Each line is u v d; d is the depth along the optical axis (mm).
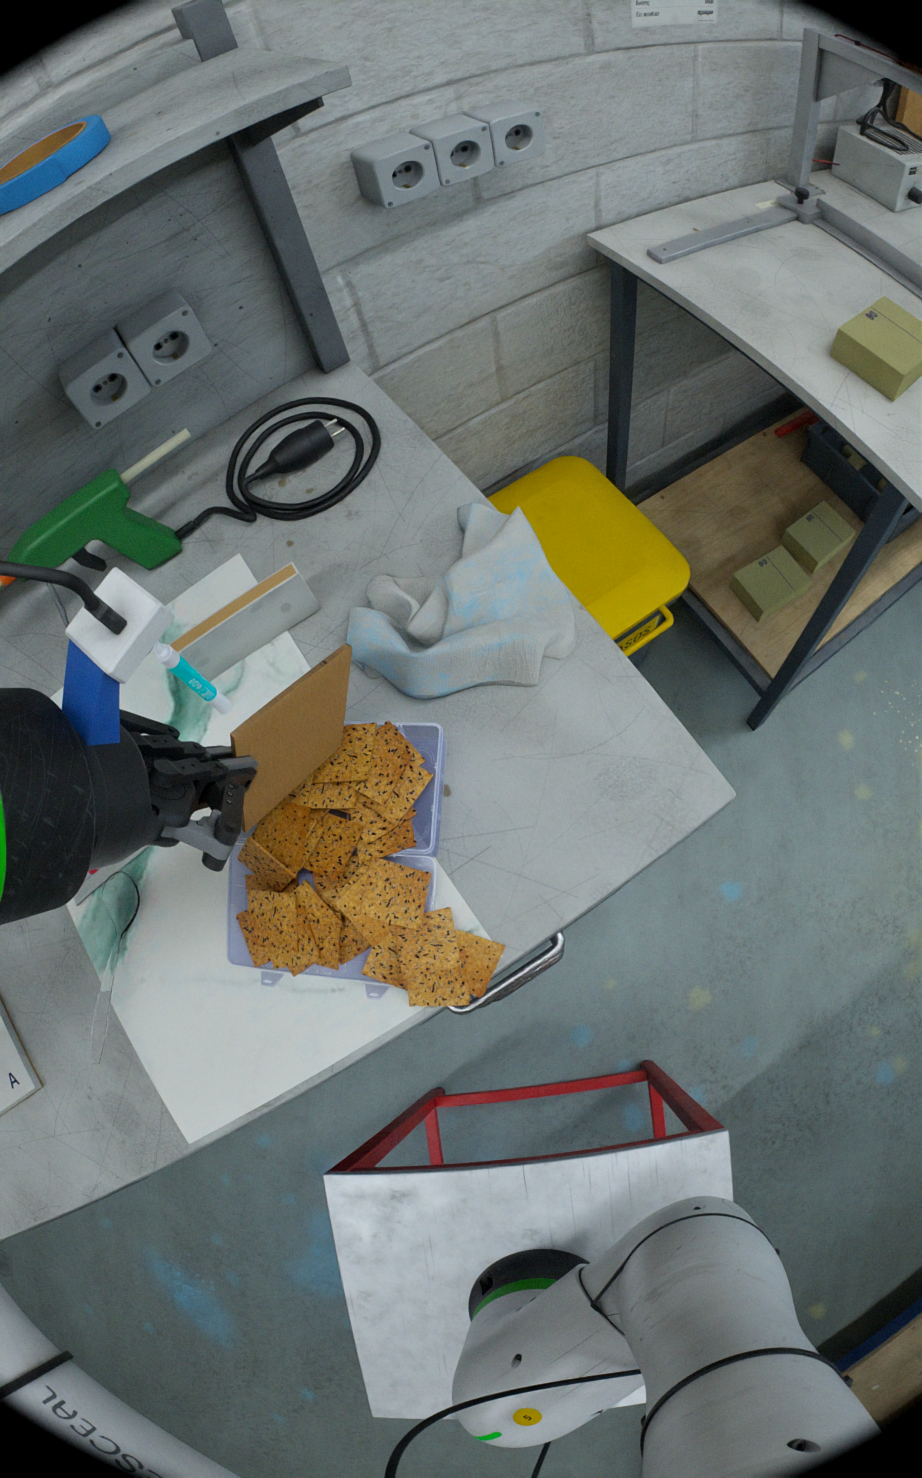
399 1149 1338
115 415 641
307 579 712
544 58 566
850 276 785
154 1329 1215
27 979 619
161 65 354
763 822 1455
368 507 730
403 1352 609
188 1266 1276
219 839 351
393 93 545
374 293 801
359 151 591
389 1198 679
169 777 350
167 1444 146
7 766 230
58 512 613
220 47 366
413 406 1023
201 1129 555
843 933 1358
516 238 831
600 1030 1371
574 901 586
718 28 571
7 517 699
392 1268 650
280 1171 1344
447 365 987
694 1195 640
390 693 662
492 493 1330
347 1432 1088
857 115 804
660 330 1166
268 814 584
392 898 566
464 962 569
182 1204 1332
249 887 602
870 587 1389
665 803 601
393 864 568
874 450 685
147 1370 1168
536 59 564
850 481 1390
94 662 274
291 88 304
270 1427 1099
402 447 751
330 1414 1112
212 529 751
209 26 339
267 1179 1340
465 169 638
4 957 629
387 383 954
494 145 622
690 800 599
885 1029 1276
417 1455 1050
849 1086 1251
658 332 1169
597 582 1164
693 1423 178
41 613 754
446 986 567
